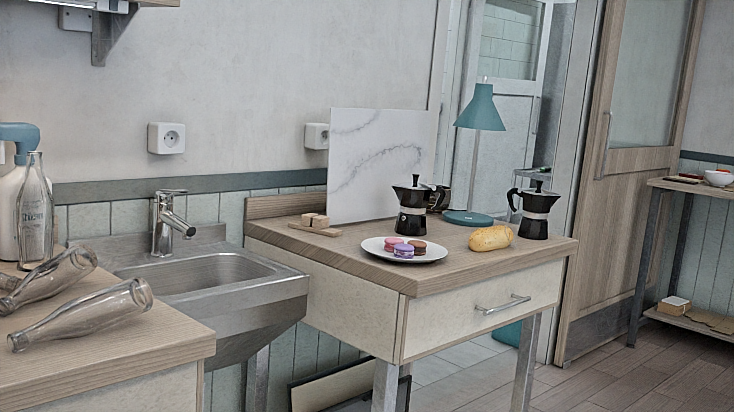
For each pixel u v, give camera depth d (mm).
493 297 1667
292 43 1786
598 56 3046
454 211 2038
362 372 2059
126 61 1470
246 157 1751
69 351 922
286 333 1973
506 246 1719
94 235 1491
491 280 1644
